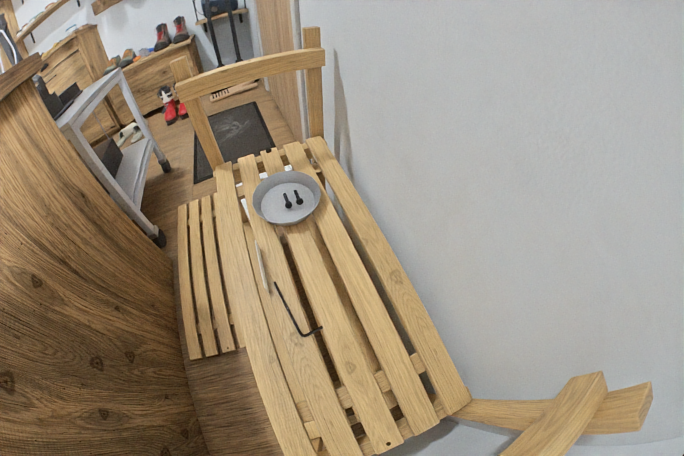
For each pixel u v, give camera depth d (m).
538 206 0.140
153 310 0.504
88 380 0.202
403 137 0.295
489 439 0.211
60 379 0.146
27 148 0.167
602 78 0.054
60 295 0.216
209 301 0.648
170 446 0.291
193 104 0.360
